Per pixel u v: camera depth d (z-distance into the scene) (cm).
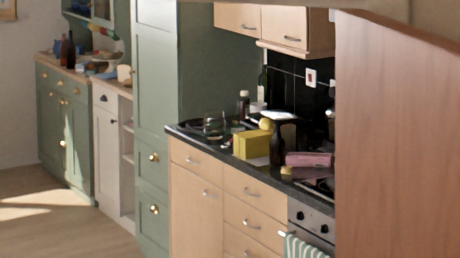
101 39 735.0
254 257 434.2
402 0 129.4
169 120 521.9
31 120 747.9
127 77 611.1
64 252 574.1
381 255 118.0
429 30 130.4
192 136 480.5
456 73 96.6
